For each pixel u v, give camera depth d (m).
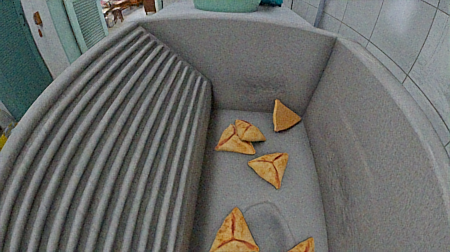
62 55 1.121
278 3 0.569
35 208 0.098
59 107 0.155
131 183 0.195
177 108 0.318
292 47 0.350
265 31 0.331
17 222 0.072
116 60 0.255
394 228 0.123
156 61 0.330
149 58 0.309
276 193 0.355
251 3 0.452
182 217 0.229
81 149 0.166
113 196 0.174
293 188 0.361
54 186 0.122
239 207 0.336
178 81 0.352
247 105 0.508
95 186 0.159
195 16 0.322
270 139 0.454
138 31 0.315
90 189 0.152
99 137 0.186
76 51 1.216
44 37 0.939
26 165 0.103
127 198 0.186
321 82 0.391
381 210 0.159
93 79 0.210
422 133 0.111
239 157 0.417
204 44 0.371
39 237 0.085
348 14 0.328
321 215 0.312
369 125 0.217
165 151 0.254
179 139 0.288
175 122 0.294
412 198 0.108
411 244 0.083
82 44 1.239
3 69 0.648
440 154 0.088
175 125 0.290
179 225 0.219
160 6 0.865
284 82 0.429
